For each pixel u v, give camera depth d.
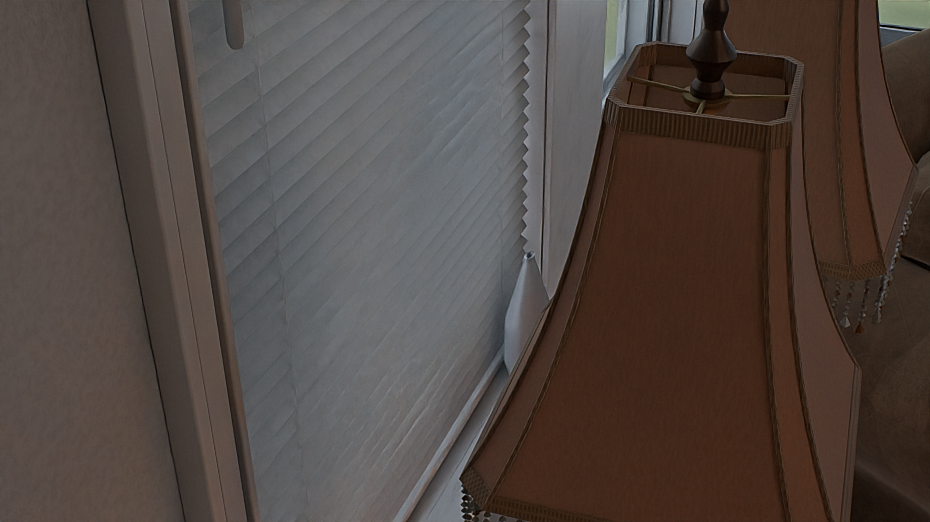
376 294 1.082
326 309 0.987
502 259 1.422
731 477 0.589
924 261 1.458
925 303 1.415
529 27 1.363
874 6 0.855
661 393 0.593
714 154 0.545
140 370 0.702
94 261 0.640
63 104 0.592
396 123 1.050
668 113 0.543
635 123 0.550
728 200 0.552
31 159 0.577
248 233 0.842
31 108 0.570
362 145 1.003
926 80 1.589
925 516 1.542
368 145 1.008
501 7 1.250
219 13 0.749
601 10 1.536
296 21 0.849
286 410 0.945
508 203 1.406
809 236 0.649
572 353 0.603
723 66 0.559
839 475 0.628
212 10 0.745
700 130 0.542
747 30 0.815
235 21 0.728
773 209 0.549
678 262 0.571
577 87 1.494
